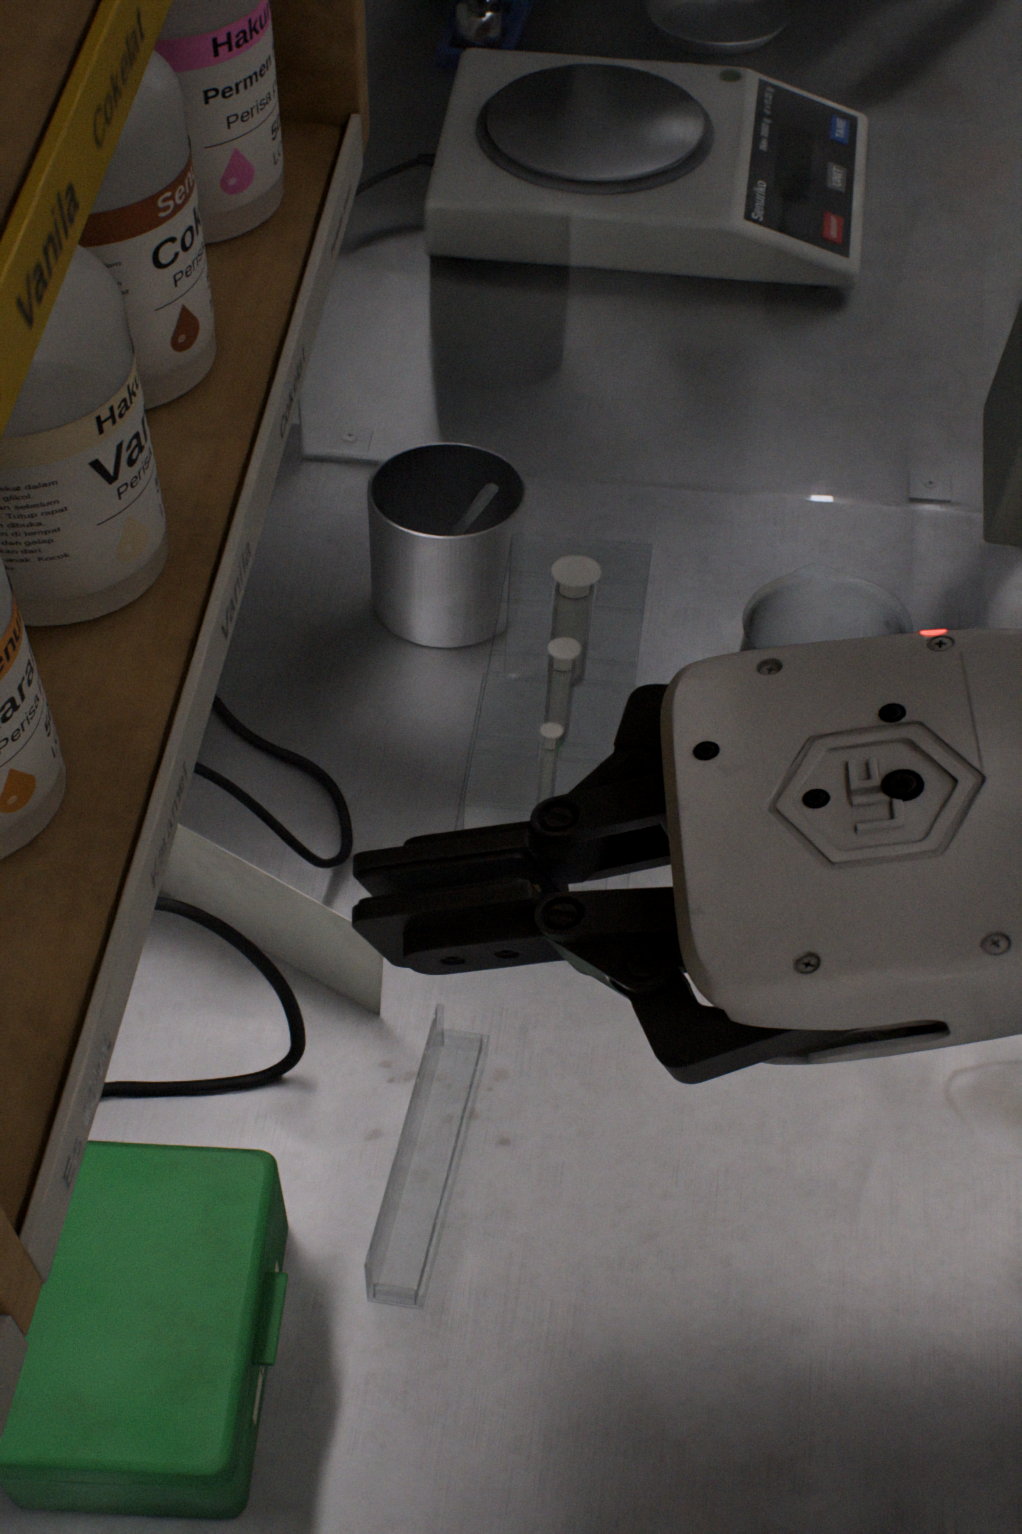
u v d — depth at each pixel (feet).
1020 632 1.495
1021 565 3.707
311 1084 3.053
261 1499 2.694
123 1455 2.455
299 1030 2.982
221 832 3.320
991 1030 1.445
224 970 3.166
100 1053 1.959
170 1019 3.113
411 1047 3.094
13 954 2.000
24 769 1.972
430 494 3.524
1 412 1.396
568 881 1.602
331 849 3.305
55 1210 1.867
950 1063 3.098
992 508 3.246
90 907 2.034
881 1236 2.930
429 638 3.536
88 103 1.506
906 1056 3.104
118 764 2.140
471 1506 2.695
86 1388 2.501
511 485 3.428
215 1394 2.500
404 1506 2.693
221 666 2.298
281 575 3.654
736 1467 2.732
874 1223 2.942
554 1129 3.018
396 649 3.558
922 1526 2.694
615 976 1.495
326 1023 3.115
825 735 1.482
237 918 3.161
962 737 1.448
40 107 1.511
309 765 3.378
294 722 3.458
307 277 2.568
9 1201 1.847
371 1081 3.058
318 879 3.270
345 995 3.139
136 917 2.035
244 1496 2.642
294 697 3.490
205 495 2.372
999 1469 2.740
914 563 3.705
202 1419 2.482
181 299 2.336
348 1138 3.002
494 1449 2.739
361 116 2.775
